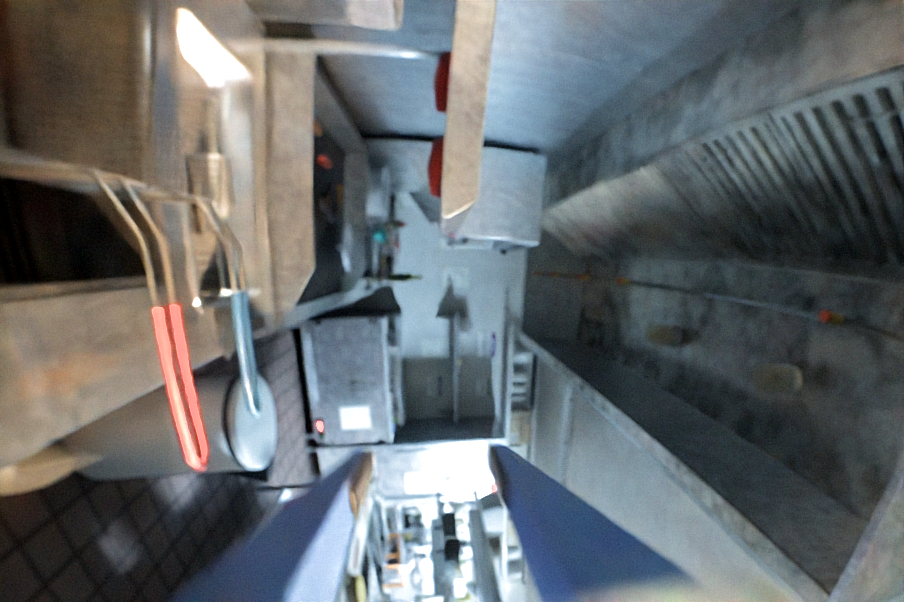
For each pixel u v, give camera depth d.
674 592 0.057
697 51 0.712
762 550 0.802
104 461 0.930
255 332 0.777
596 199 1.641
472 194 0.555
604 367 2.309
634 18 0.622
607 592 0.061
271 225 0.795
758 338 1.344
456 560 2.470
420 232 3.472
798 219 0.877
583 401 3.263
